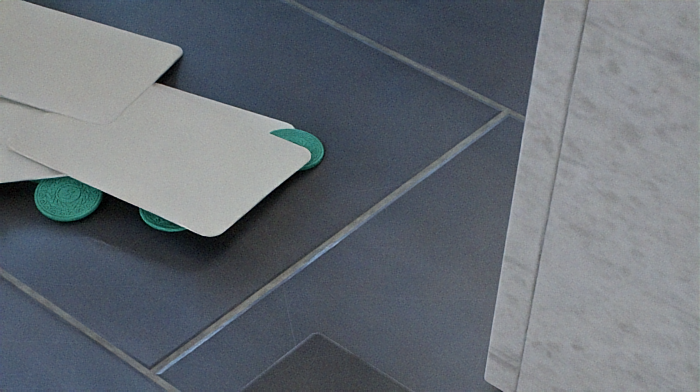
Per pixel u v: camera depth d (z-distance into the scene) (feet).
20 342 2.369
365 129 2.818
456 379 2.346
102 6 3.089
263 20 3.076
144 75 2.885
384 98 2.893
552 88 1.797
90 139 2.702
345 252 2.558
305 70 2.952
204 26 3.051
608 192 1.820
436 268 2.537
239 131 2.761
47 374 2.320
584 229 1.882
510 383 2.158
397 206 2.654
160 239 2.564
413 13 3.116
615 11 1.668
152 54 2.948
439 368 2.362
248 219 2.612
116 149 2.684
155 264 2.517
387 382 2.178
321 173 2.715
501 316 2.090
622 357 1.962
